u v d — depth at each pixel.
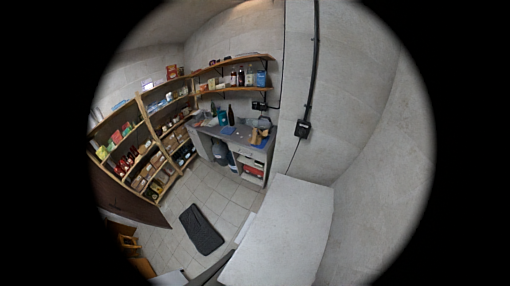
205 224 0.757
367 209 0.160
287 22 0.129
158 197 0.733
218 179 1.453
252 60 0.616
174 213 0.756
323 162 0.615
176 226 0.598
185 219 0.717
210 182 1.387
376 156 0.223
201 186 1.298
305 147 0.612
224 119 0.989
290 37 0.200
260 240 0.307
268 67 0.666
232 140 0.851
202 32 0.348
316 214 0.398
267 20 0.250
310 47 0.205
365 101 0.218
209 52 0.627
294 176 0.861
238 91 0.963
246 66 0.717
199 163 1.659
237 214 1.048
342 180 0.552
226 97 1.078
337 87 0.284
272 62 0.615
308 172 0.749
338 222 0.329
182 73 0.818
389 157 0.120
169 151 1.037
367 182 0.249
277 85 0.771
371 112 0.221
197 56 0.677
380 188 0.134
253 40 0.468
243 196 1.275
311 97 0.380
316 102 0.400
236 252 0.234
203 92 0.875
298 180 0.600
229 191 1.314
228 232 0.811
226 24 0.299
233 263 0.172
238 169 1.297
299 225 0.363
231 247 0.632
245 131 0.962
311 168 0.705
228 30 0.374
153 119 0.724
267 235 0.332
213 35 0.417
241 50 0.581
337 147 0.488
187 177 1.368
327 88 0.319
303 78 0.347
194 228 0.634
